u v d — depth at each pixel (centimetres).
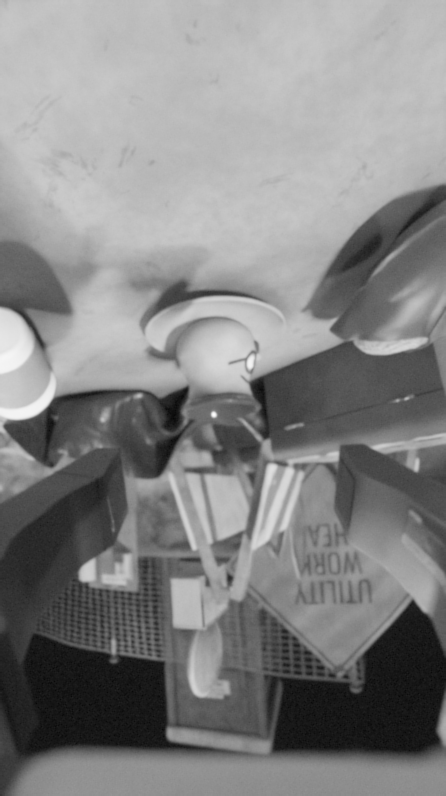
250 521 85.1
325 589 194.8
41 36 9.8
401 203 17.3
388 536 9.4
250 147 14.0
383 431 31.3
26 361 24.5
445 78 11.5
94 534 10.3
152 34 9.9
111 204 16.6
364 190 16.5
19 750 5.5
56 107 11.7
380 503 9.6
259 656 314.6
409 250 16.8
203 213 17.8
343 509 11.4
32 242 18.6
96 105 11.8
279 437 41.0
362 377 33.5
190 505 87.6
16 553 7.6
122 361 37.1
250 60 10.7
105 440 44.5
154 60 10.6
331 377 36.3
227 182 15.9
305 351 37.6
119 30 9.8
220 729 341.6
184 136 13.4
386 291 19.1
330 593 193.2
